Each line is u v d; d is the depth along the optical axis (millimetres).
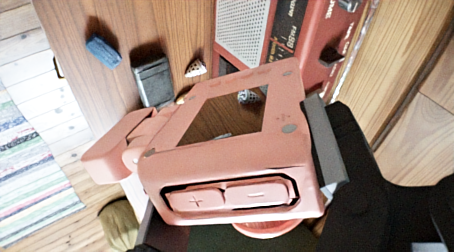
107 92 385
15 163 1126
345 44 327
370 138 483
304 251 734
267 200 79
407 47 357
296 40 284
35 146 1143
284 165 71
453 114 337
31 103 1017
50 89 1034
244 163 75
